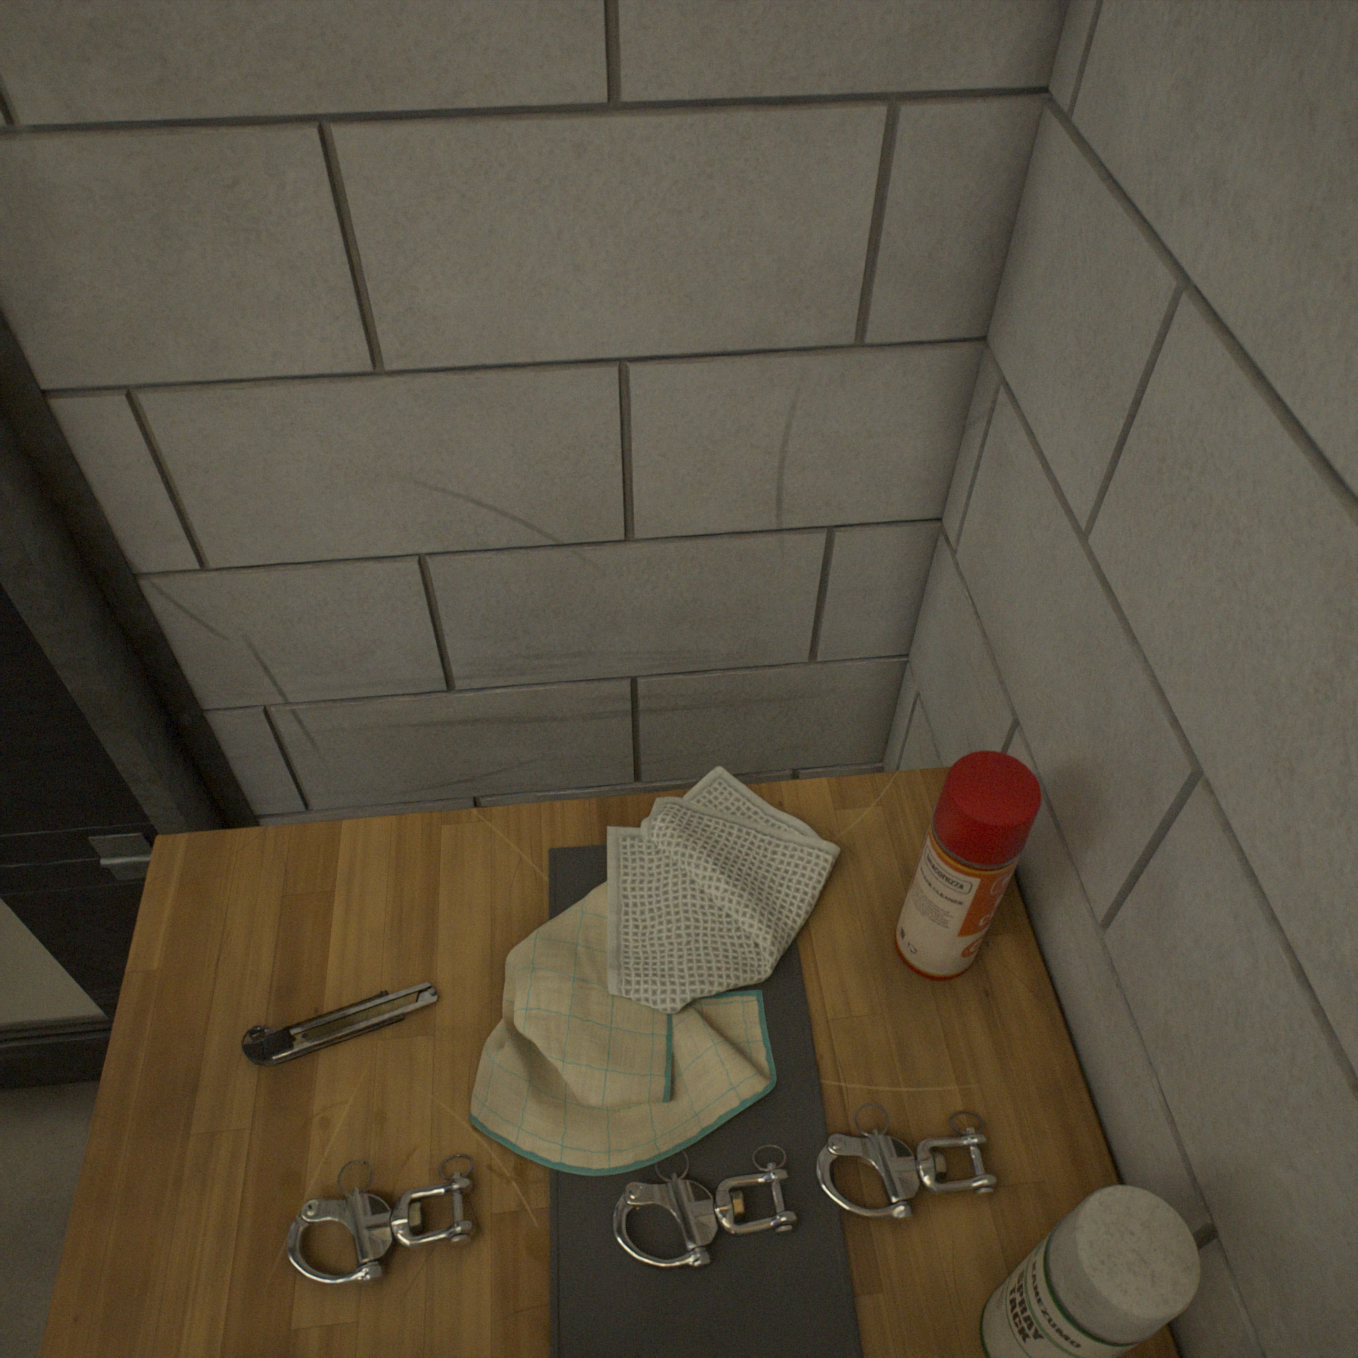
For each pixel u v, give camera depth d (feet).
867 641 4.031
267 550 3.403
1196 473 2.099
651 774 4.502
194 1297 2.452
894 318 3.033
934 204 2.798
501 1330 2.417
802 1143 2.668
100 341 2.828
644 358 3.067
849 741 4.482
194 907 3.066
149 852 4.215
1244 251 1.899
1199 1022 2.242
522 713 4.122
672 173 2.666
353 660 3.810
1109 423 2.425
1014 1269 2.504
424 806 4.495
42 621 3.182
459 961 2.971
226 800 4.299
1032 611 2.924
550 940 2.904
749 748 4.443
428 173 2.602
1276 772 1.923
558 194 2.673
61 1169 5.448
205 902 3.076
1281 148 1.782
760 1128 2.690
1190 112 2.028
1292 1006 1.929
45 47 2.320
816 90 2.558
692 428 3.235
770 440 3.299
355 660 3.811
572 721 4.190
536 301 2.878
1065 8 2.484
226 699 3.887
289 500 3.270
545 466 3.279
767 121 2.598
